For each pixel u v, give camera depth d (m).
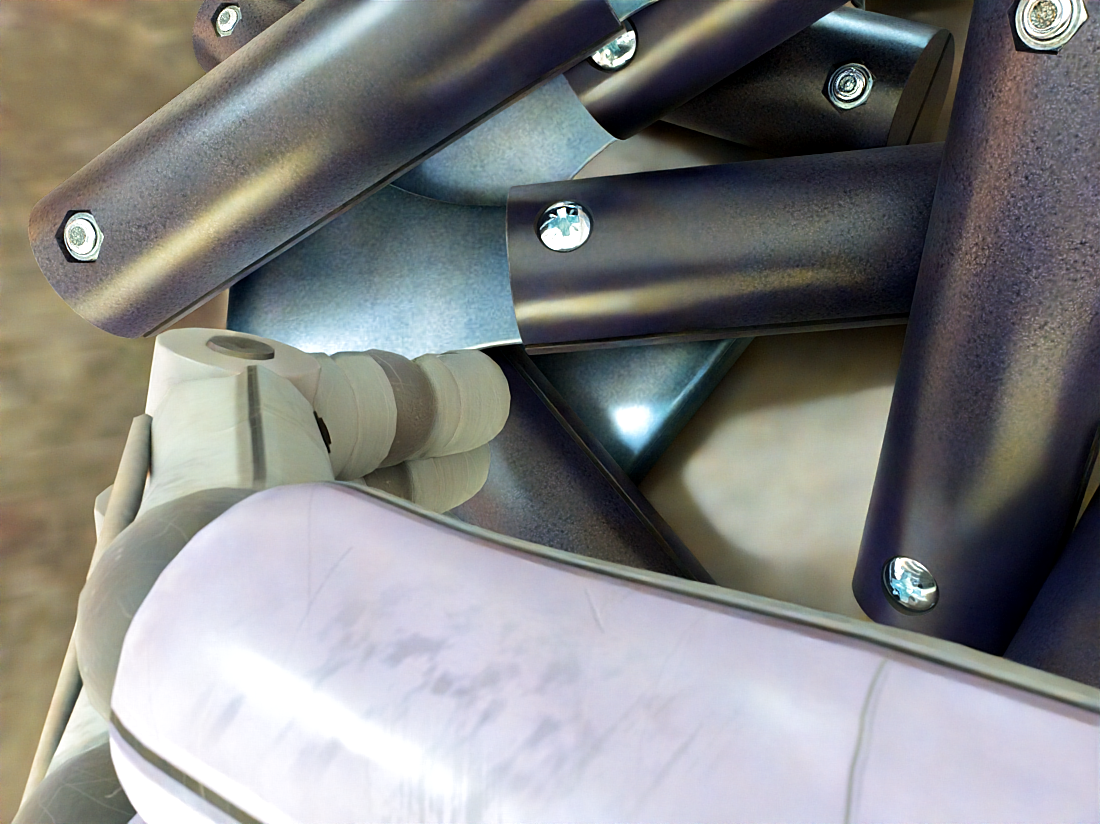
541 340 0.165
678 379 0.187
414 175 0.192
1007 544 0.135
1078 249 0.116
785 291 0.154
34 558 0.227
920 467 0.138
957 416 0.131
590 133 0.179
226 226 0.151
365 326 0.171
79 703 0.066
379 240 0.176
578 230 0.154
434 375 0.098
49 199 0.158
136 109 0.262
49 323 0.249
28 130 0.255
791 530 0.186
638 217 0.154
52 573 0.226
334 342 0.171
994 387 0.126
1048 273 0.118
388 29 0.134
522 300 0.158
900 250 0.149
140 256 0.153
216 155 0.144
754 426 0.194
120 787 0.054
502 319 0.168
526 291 0.157
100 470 0.240
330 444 0.083
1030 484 0.131
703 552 0.193
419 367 0.099
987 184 0.119
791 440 0.190
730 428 0.196
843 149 0.173
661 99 0.164
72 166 0.257
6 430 0.238
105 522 0.057
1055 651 0.122
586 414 0.194
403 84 0.137
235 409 0.067
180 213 0.149
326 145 0.143
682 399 0.186
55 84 0.257
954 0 0.195
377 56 0.135
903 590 0.146
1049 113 0.111
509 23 0.133
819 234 0.149
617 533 0.162
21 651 0.215
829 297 0.154
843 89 0.167
